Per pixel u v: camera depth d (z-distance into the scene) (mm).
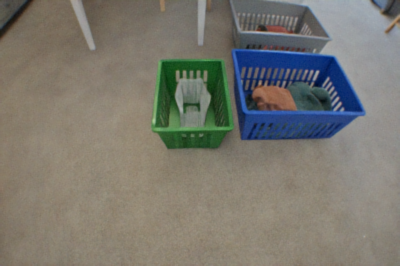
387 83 1437
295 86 1179
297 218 928
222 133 957
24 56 1473
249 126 1004
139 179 1005
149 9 1800
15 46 1551
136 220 907
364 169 1059
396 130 1205
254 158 1080
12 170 989
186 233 888
